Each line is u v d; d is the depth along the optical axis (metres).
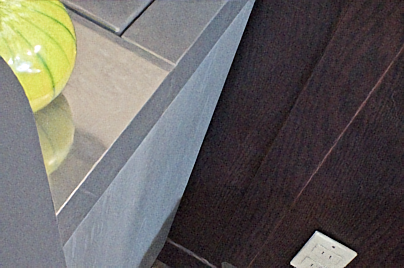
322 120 0.695
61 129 0.355
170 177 0.683
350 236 0.834
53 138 0.350
